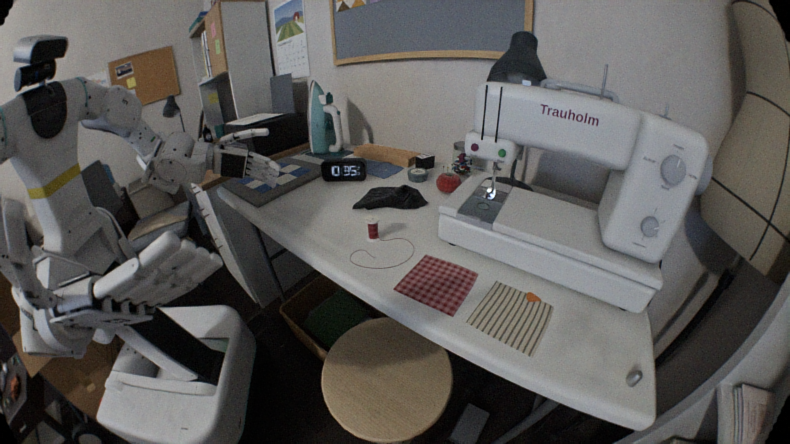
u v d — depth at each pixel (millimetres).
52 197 208
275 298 1280
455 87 743
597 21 408
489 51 607
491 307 344
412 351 571
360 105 1012
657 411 474
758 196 139
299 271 1384
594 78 484
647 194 234
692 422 187
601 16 394
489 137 368
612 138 251
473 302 355
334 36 892
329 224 550
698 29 224
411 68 801
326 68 1028
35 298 56
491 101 337
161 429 378
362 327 635
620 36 388
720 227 238
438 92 786
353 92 1002
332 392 483
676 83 338
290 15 993
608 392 204
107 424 315
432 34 680
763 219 128
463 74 707
